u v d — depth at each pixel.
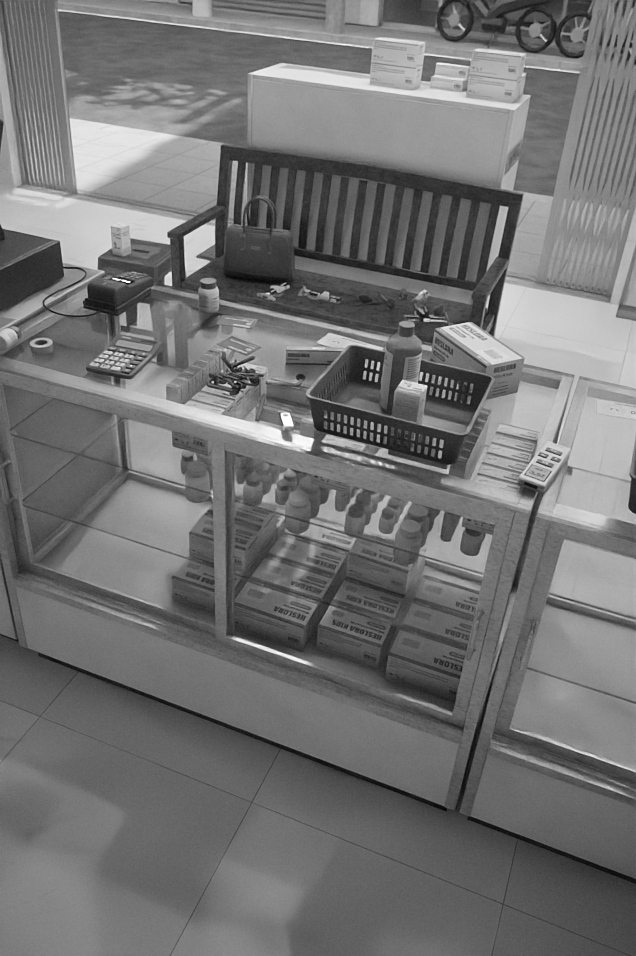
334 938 1.721
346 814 1.955
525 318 4.388
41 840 1.861
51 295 2.024
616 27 4.024
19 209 5.370
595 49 4.104
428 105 3.216
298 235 3.702
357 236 3.493
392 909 1.777
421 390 1.504
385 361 1.601
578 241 4.601
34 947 1.674
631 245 4.428
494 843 1.916
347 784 2.022
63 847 1.850
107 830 1.889
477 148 3.229
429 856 1.881
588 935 1.755
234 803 1.963
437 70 3.382
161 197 5.742
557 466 1.496
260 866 1.839
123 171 6.208
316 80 3.377
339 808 1.967
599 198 4.474
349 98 3.314
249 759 2.065
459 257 3.477
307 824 1.930
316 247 3.583
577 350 4.102
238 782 2.010
